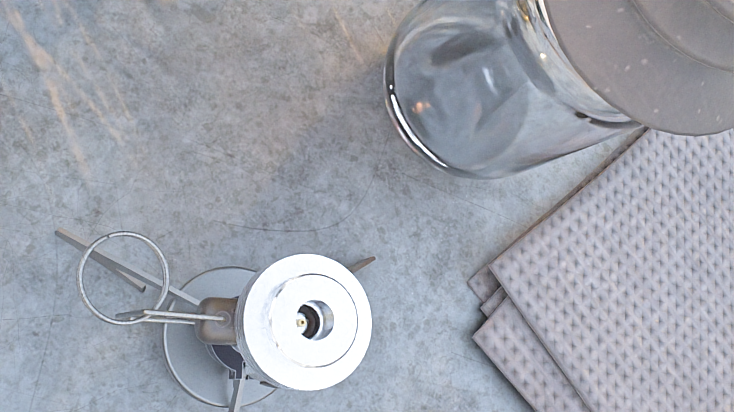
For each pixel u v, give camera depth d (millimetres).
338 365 222
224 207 313
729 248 386
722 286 380
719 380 369
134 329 293
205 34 323
